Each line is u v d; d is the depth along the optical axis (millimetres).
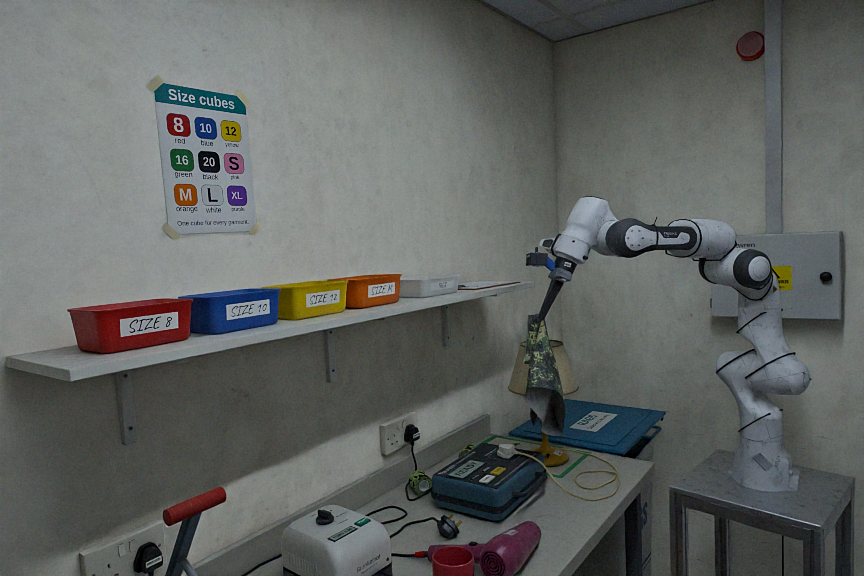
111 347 905
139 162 1117
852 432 2062
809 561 1497
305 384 1452
